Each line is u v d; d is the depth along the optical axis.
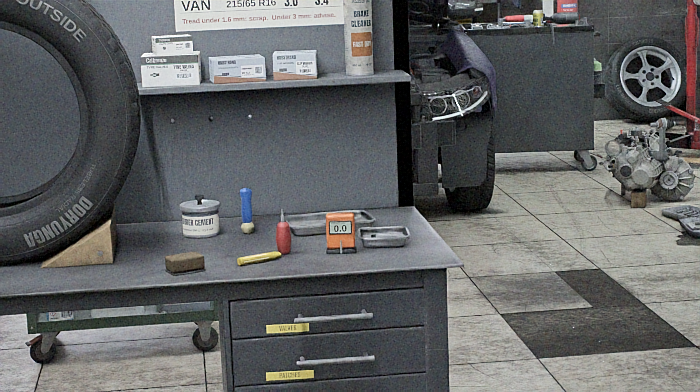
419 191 6.878
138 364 5.204
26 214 2.944
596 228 7.138
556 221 7.332
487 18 12.809
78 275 2.864
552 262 6.483
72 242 3.002
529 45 8.503
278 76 3.222
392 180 3.405
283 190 3.375
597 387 4.769
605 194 7.977
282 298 2.839
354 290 2.856
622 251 6.641
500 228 7.218
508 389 4.782
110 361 5.253
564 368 4.979
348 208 3.404
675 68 10.485
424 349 2.897
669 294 5.877
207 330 5.305
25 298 2.772
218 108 3.318
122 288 2.759
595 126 10.477
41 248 2.953
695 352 5.103
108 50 2.895
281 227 2.959
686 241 6.808
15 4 2.849
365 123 3.370
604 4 10.600
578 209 7.605
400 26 3.337
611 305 5.760
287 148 3.357
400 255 2.932
